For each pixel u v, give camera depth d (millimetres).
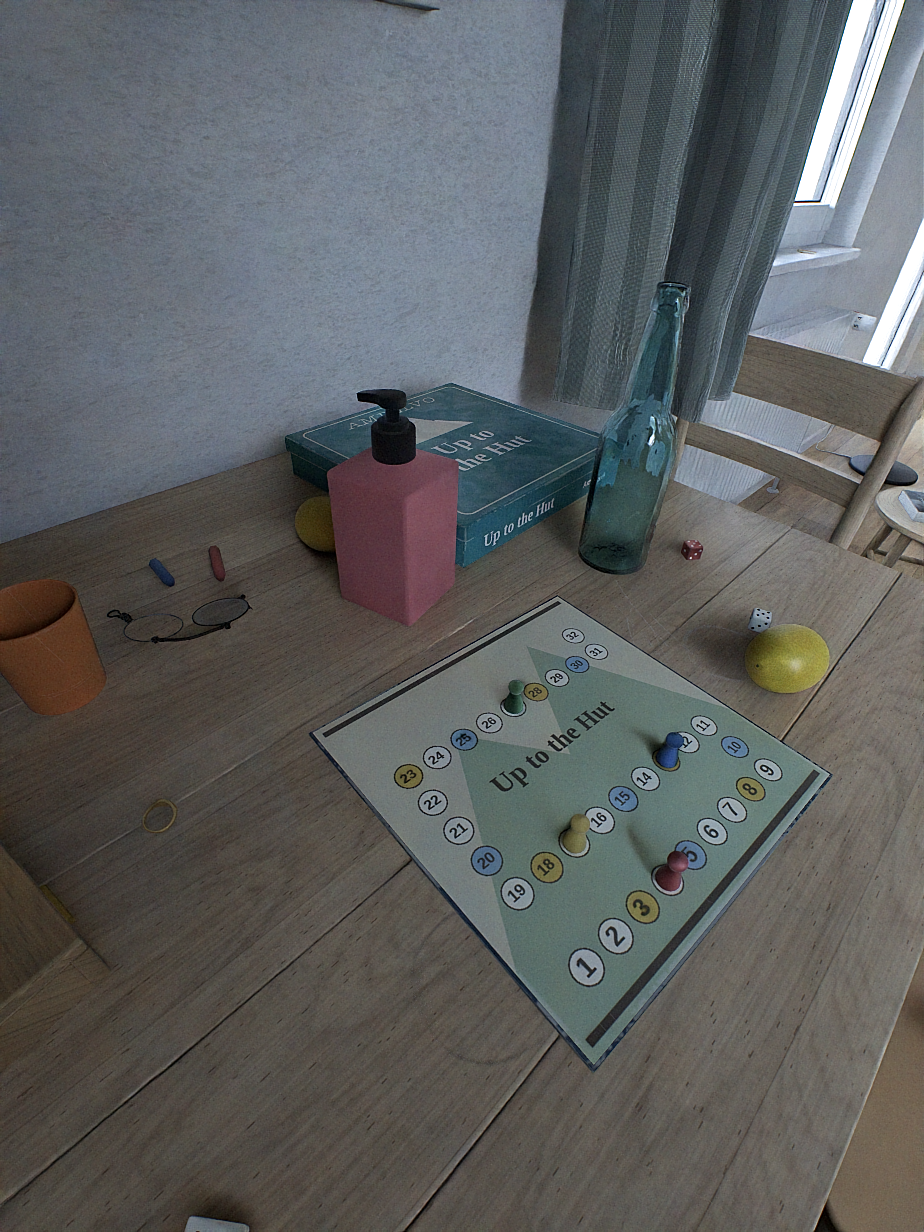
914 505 1540
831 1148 249
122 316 583
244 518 637
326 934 314
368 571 493
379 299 782
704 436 1089
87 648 413
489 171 804
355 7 590
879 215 1985
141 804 368
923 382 810
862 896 339
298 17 560
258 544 599
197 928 312
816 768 405
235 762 395
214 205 592
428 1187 237
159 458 679
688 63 676
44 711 413
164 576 536
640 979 299
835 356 895
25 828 351
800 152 790
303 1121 252
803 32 644
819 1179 241
